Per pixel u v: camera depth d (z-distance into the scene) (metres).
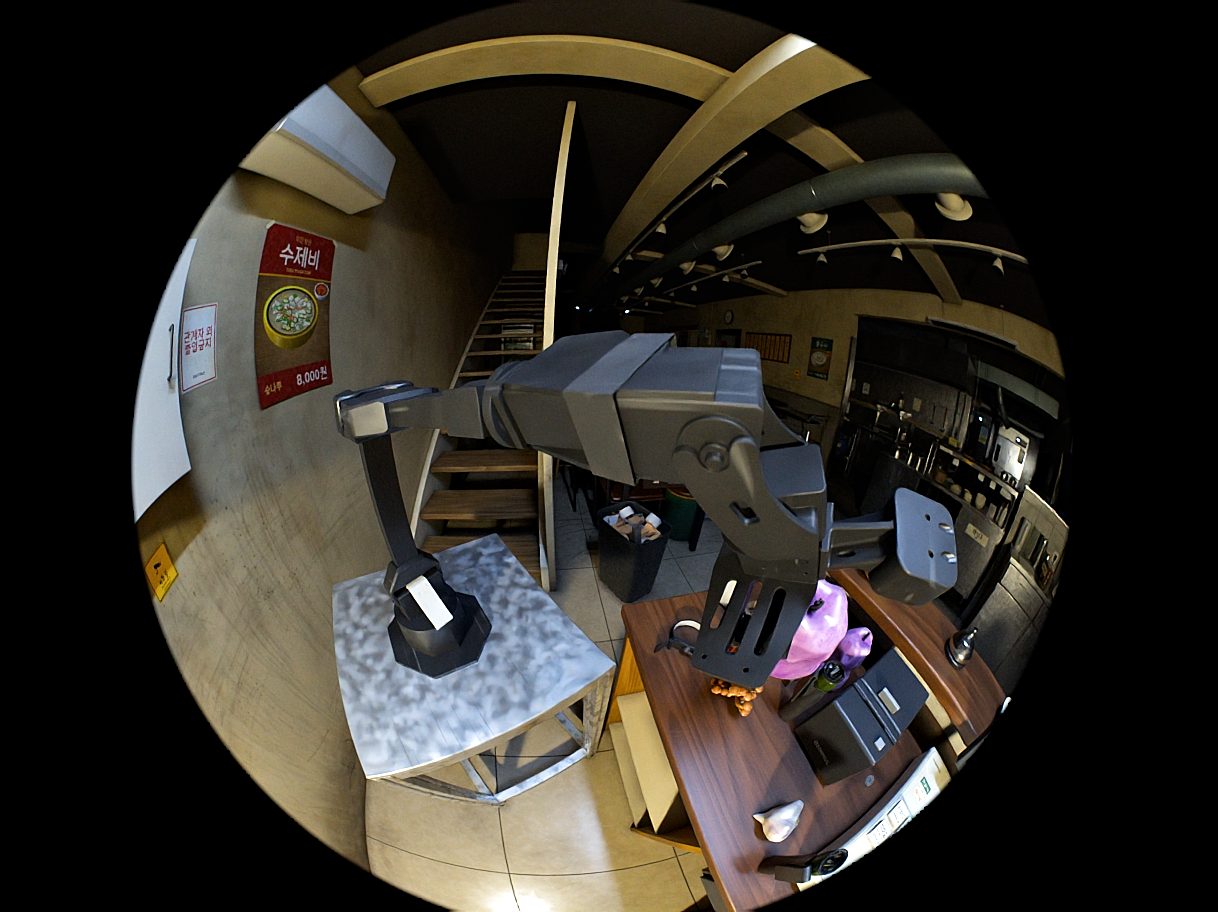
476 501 1.853
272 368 0.441
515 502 1.886
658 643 0.450
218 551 0.213
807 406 3.557
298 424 0.613
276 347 0.439
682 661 0.411
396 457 1.423
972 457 1.022
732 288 4.249
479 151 0.941
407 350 1.467
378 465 0.285
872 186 0.445
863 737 0.130
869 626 0.386
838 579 0.427
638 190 1.430
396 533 0.328
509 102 0.538
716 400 0.078
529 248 5.172
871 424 3.430
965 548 0.987
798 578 0.122
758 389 0.078
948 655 0.143
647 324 10.077
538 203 4.712
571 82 0.441
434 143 0.722
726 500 0.094
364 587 0.476
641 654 0.428
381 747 0.187
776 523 0.090
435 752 0.218
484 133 0.767
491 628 0.464
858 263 1.634
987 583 0.590
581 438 0.110
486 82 0.343
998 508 0.724
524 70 0.296
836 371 2.935
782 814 0.101
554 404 0.117
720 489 0.091
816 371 3.295
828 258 1.861
